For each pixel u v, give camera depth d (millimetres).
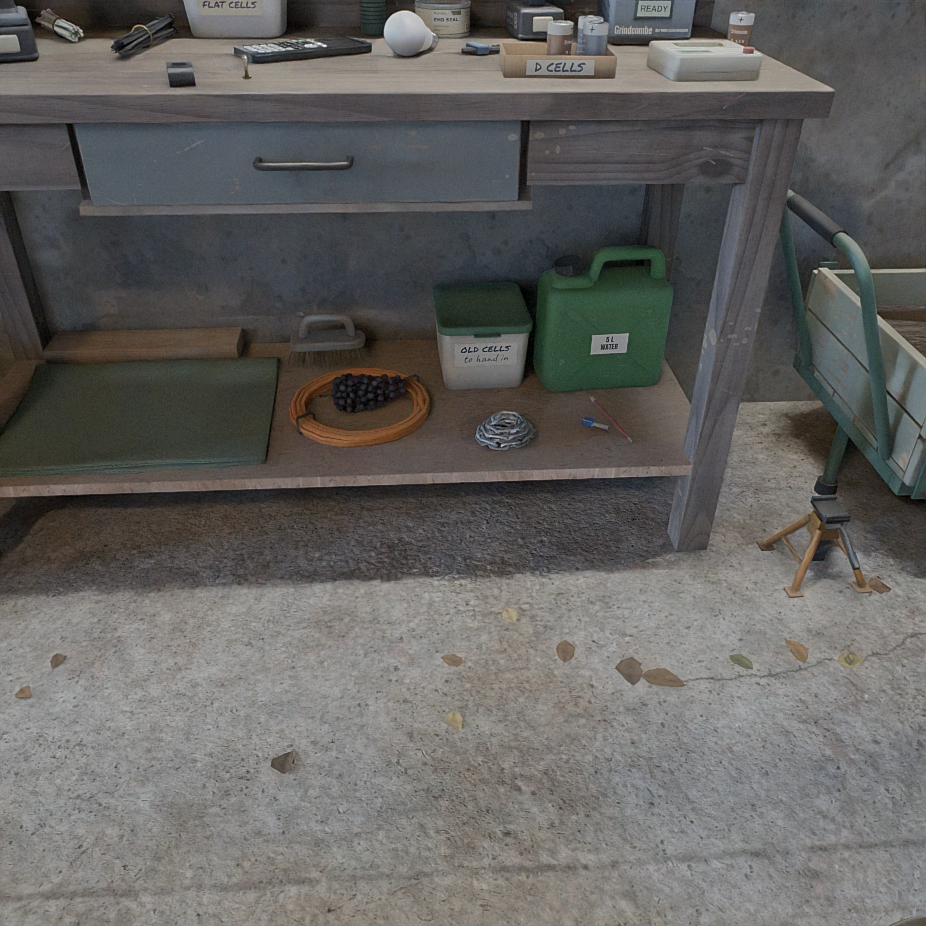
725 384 1382
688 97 1100
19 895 1042
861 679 1334
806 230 1792
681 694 1306
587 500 1705
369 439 1497
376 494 1715
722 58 1126
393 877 1065
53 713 1266
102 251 1718
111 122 1072
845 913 1034
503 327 1594
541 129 1147
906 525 1650
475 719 1264
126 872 1067
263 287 1783
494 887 1056
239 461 1462
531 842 1105
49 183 1144
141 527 1623
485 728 1251
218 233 1713
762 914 1032
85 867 1072
